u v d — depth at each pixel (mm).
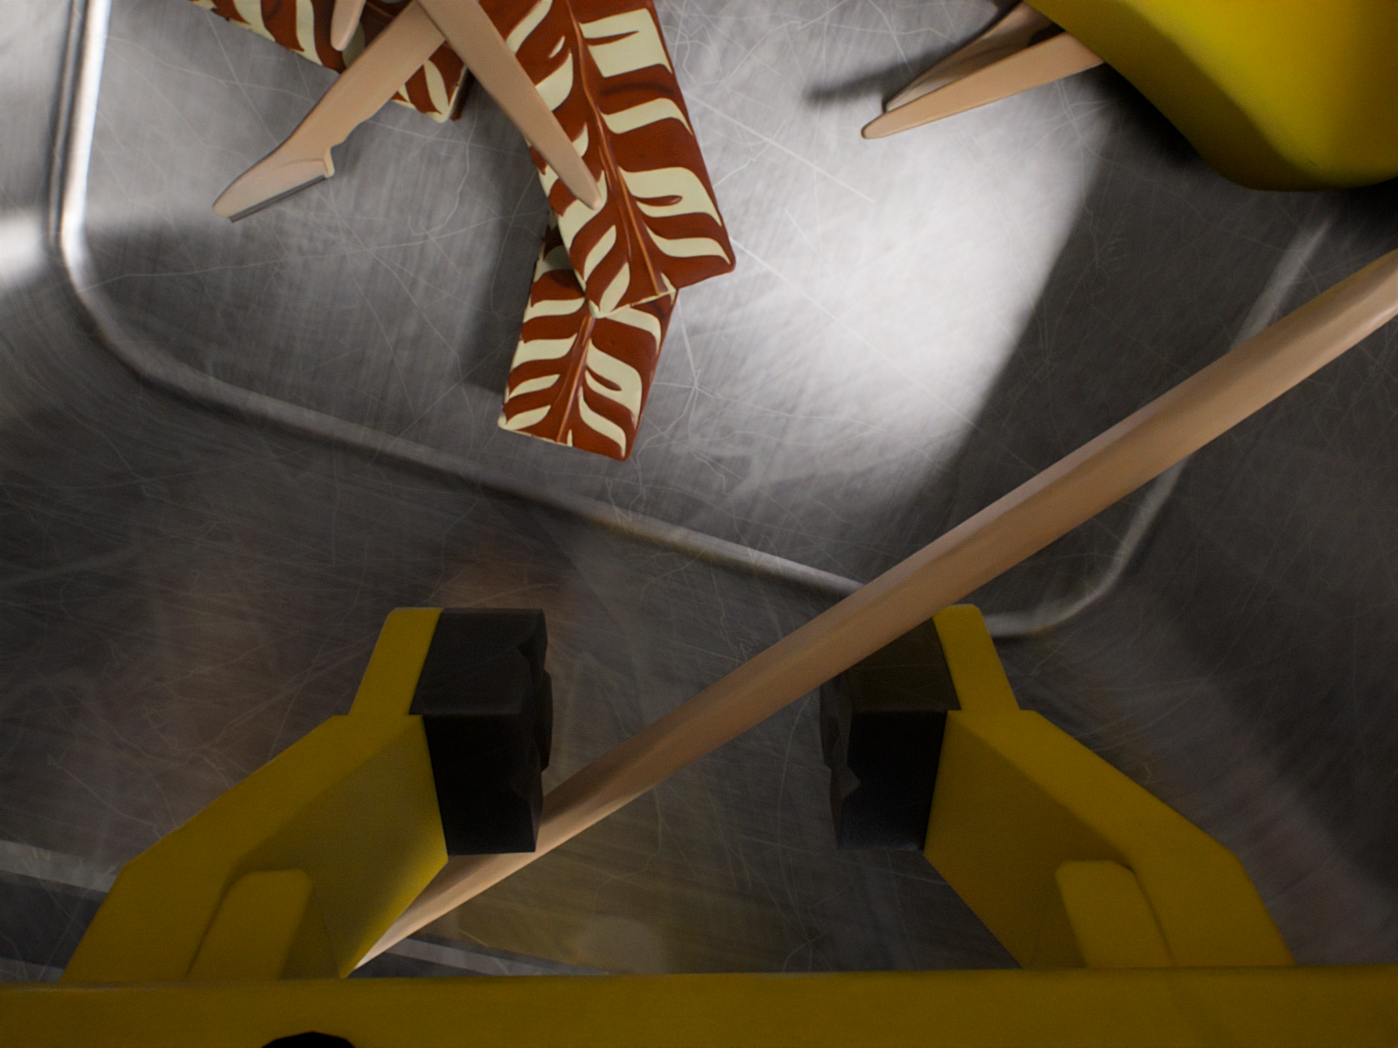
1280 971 60
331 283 306
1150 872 74
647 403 328
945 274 318
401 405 322
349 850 85
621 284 267
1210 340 333
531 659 100
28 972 180
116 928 70
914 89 293
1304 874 260
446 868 122
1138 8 244
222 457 292
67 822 180
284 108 286
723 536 348
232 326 309
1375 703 260
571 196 259
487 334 315
